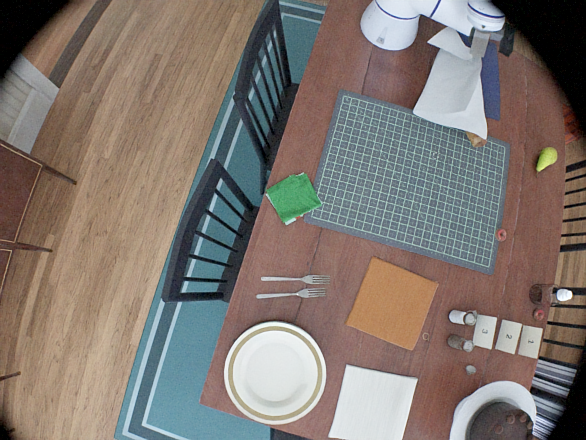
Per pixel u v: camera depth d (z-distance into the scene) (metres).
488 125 0.856
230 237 1.578
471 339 0.786
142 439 1.464
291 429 0.766
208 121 1.658
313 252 0.817
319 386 0.733
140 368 1.506
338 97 0.865
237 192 0.923
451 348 0.784
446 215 0.822
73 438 1.468
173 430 1.469
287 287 0.808
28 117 1.551
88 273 1.570
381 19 0.808
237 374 0.742
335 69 0.879
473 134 0.819
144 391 1.493
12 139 1.493
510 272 0.805
